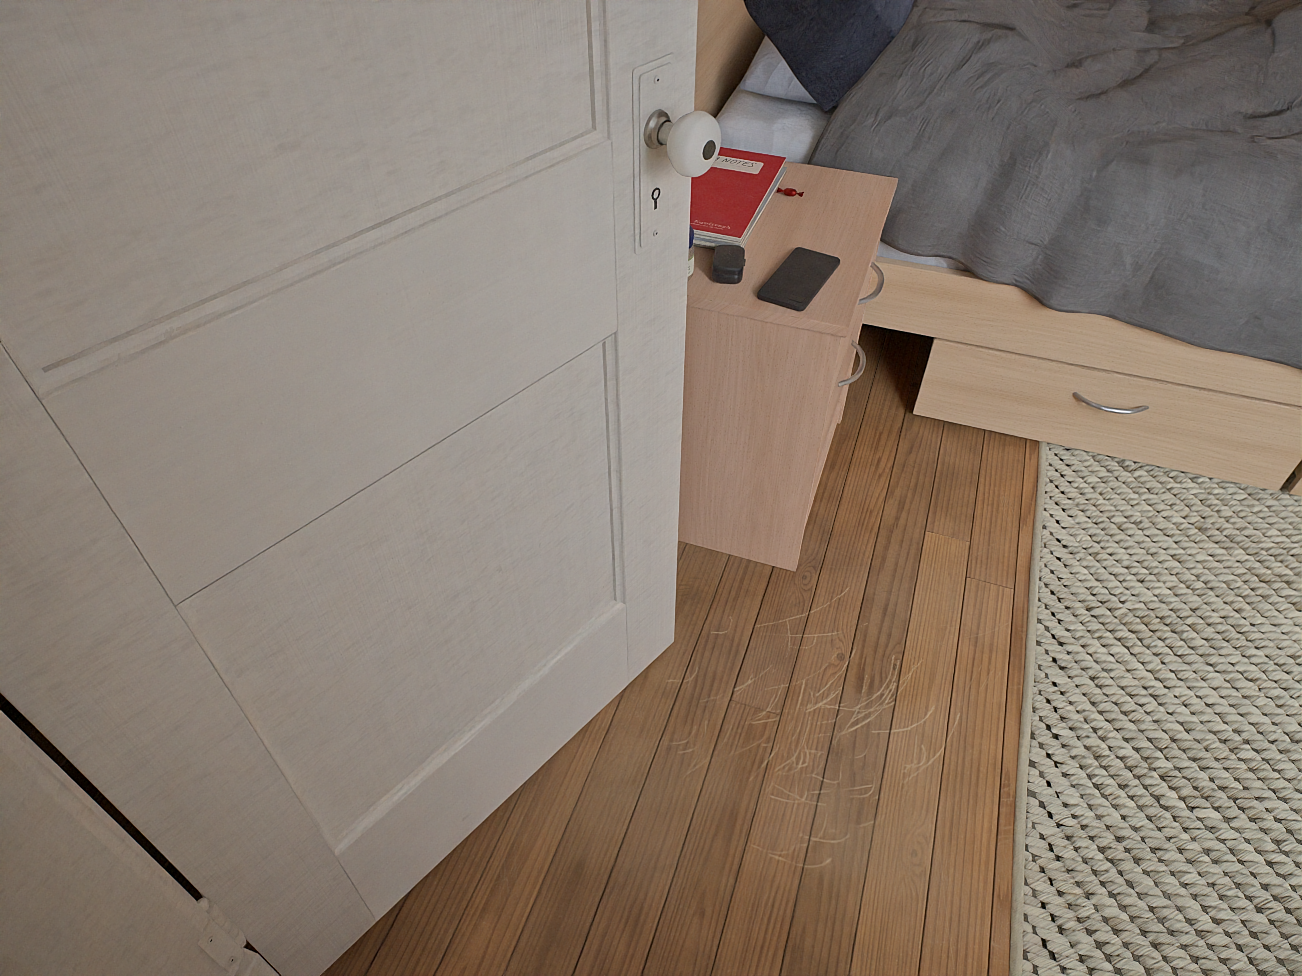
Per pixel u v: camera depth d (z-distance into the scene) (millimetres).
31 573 564
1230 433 1649
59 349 522
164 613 655
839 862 1218
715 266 1241
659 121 779
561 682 1214
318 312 626
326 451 694
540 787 1292
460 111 648
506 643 1075
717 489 1498
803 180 1479
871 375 1975
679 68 783
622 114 757
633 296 898
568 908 1175
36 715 618
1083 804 1277
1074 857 1223
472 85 645
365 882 1079
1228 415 1626
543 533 1015
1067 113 1484
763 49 1601
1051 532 1645
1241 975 1129
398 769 1032
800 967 1127
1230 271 1416
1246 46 1633
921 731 1358
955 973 1124
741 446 1410
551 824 1254
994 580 1566
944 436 1833
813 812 1268
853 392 1934
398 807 1049
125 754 695
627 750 1333
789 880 1202
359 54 570
